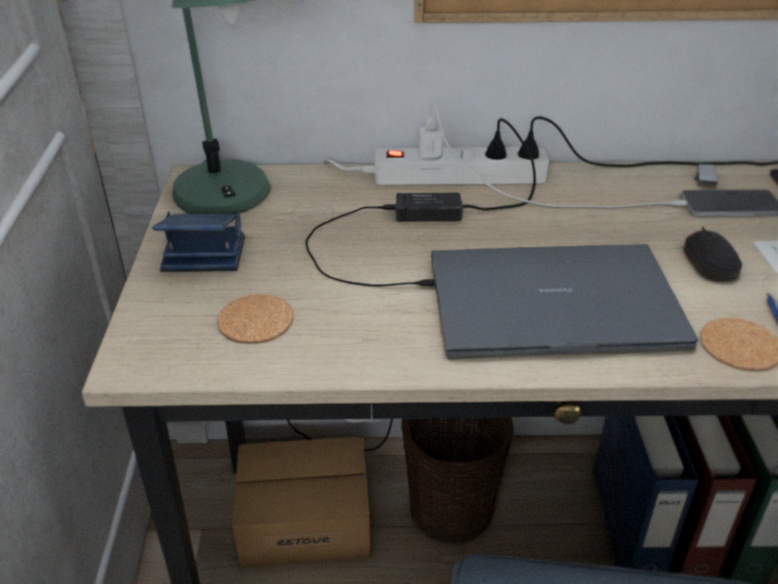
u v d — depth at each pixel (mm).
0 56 1070
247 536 1590
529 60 1376
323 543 1623
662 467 1460
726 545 1539
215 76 1384
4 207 1071
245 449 1711
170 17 1324
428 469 1561
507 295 1112
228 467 1854
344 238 1260
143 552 1679
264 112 1425
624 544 1610
